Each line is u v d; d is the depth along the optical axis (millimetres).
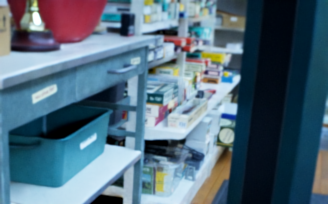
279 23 1397
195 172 2690
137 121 1734
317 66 1374
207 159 2977
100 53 1260
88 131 1532
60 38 1329
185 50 2795
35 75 981
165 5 2479
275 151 1496
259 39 1458
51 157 1386
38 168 1411
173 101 2480
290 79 1408
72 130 1751
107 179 1507
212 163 3235
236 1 4309
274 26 1412
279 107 1455
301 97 1393
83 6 1284
